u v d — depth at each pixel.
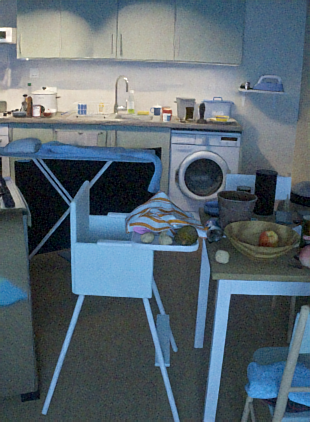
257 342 2.511
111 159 2.811
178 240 1.771
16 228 1.751
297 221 2.104
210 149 4.087
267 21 4.264
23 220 1.752
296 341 1.196
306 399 1.317
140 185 3.837
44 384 2.110
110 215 2.092
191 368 2.279
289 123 4.542
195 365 2.303
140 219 1.833
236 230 1.815
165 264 3.470
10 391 1.941
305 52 4.261
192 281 3.215
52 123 4.028
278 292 1.644
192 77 4.443
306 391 1.270
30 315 1.876
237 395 2.084
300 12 4.223
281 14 4.238
